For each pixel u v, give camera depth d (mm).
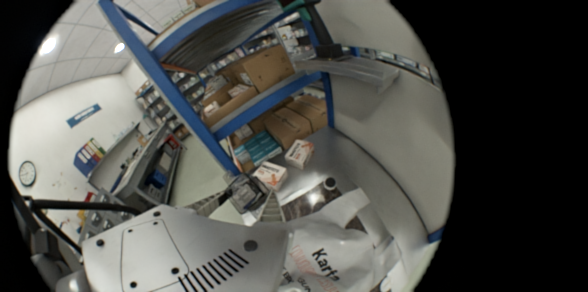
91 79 1163
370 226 149
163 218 73
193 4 195
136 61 232
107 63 1297
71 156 750
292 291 111
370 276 60
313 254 173
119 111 1948
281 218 84
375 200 189
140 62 232
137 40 184
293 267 177
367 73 90
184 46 347
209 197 140
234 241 50
